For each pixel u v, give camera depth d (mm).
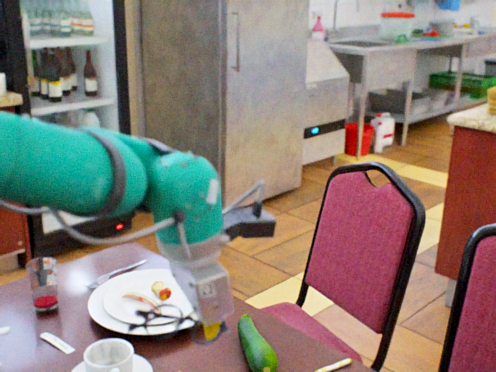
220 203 659
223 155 3581
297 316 1791
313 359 1137
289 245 3366
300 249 3320
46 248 3093
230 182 3654
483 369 1402
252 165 3758
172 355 1140
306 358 1140
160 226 618
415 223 1561
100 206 576
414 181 4461
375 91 5850
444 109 5809
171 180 621
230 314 1281
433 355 2414
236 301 1332
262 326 1240
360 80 4843
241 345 1175
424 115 5540
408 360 2380
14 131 525
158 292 1302
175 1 3571
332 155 4663
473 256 1424
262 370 1045
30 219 2974
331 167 4745
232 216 707
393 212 1604
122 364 1005
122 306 1273
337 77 4452
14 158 520
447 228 2635
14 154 520
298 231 3552
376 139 5150
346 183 1762
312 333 1706
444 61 6918
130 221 3439
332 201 1808
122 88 3137
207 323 686
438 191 4264
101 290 1323
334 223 1794
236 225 691
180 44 3628
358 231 1708
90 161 560
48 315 1263
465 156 2499
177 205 624
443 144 5465
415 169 4740
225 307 671
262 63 3592
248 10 3403
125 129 3215
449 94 6394
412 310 2737
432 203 4035
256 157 3766
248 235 694
